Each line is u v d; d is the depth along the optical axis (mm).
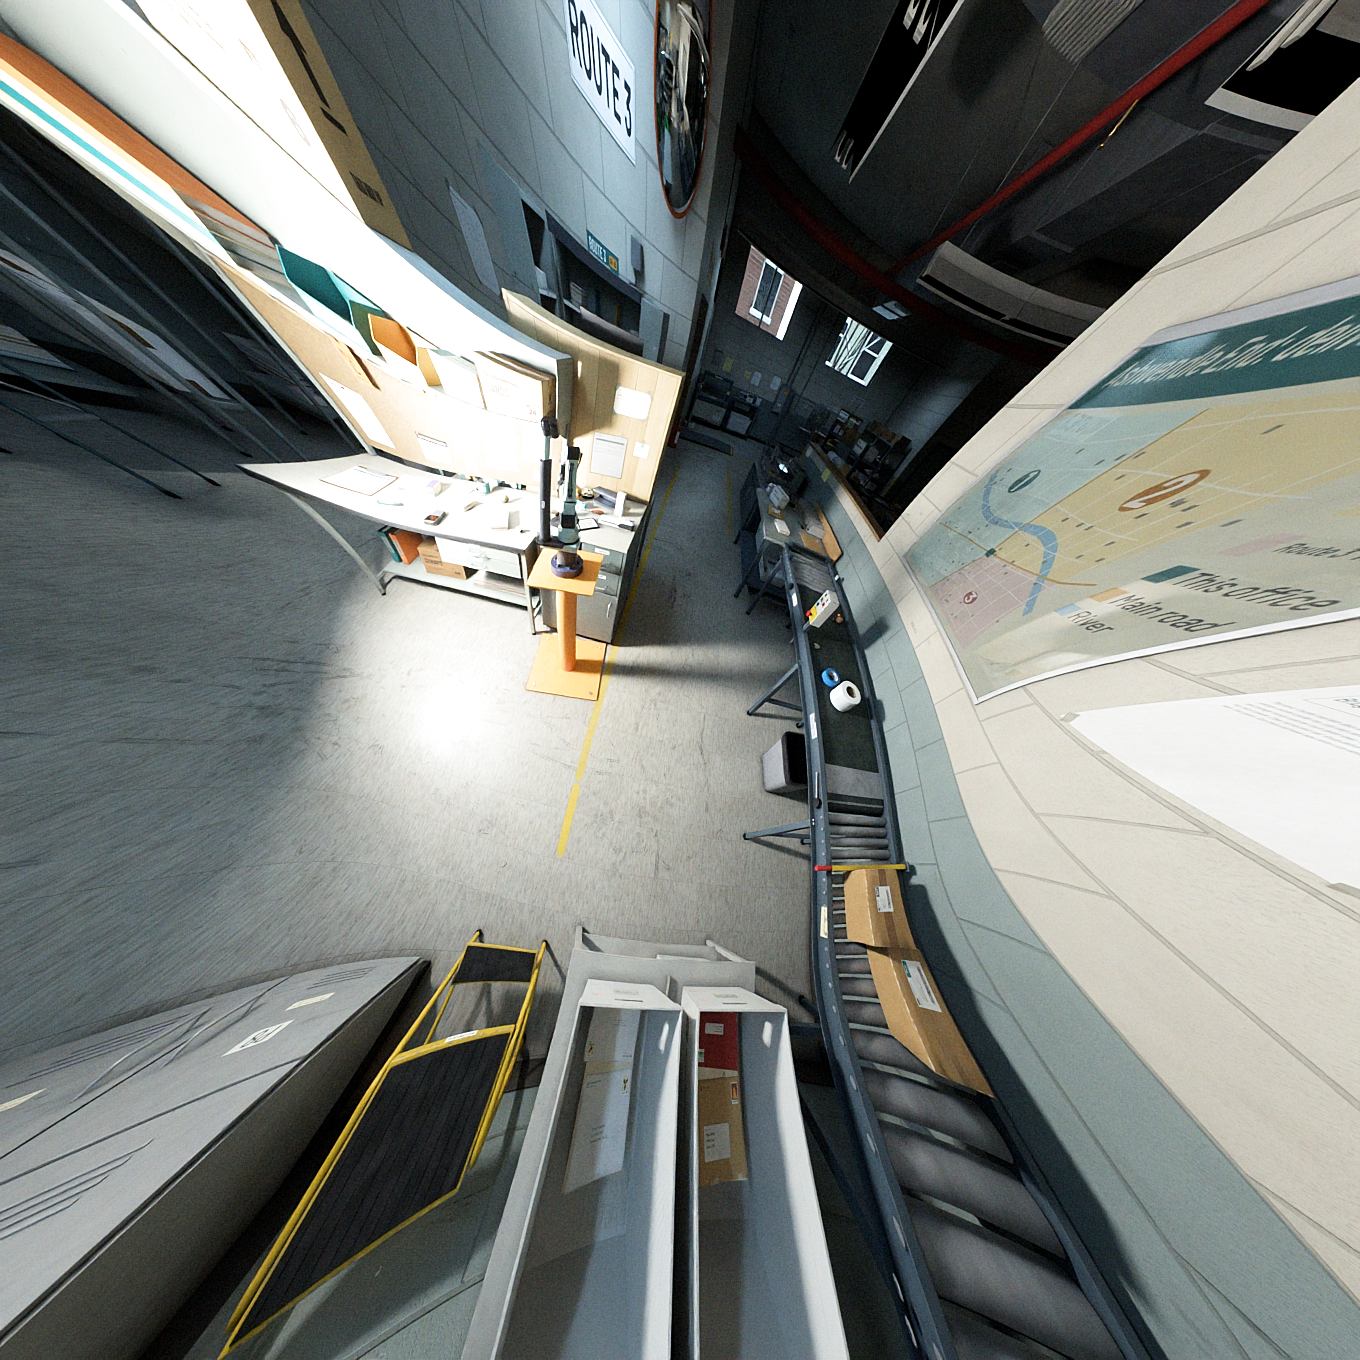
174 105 1161
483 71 2355
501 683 2054
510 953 1127
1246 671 758
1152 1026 769
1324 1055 690
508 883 1446
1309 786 704
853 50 3438
